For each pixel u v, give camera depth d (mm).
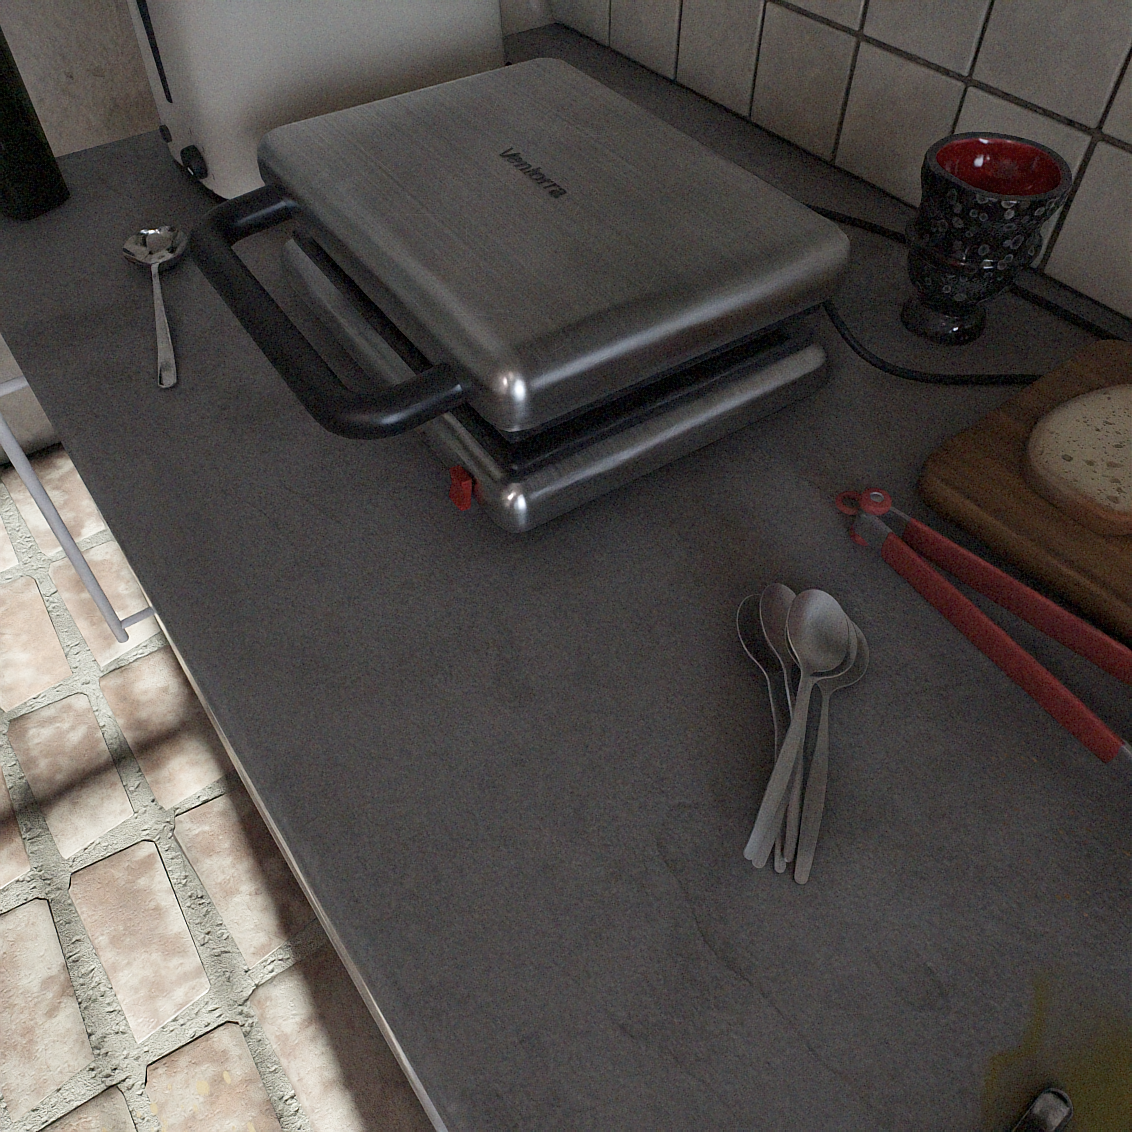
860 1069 340
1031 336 633
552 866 390
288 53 656
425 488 536
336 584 489
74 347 622
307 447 558
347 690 446
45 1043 1175
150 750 1447
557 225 493
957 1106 332
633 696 444
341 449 557
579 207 505
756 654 453
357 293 567
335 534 512
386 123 571
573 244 481
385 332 544
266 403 585
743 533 513
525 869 389
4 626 1603
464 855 393
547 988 358
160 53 674
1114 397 529
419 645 463
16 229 721
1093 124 603
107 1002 1209
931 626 472
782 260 478
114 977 1227
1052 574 476
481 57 755
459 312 444
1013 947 368
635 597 484
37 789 1403
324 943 1259
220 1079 1149
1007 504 496
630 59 947
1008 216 541
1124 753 401
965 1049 344
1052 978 361
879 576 493
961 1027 349
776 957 366
